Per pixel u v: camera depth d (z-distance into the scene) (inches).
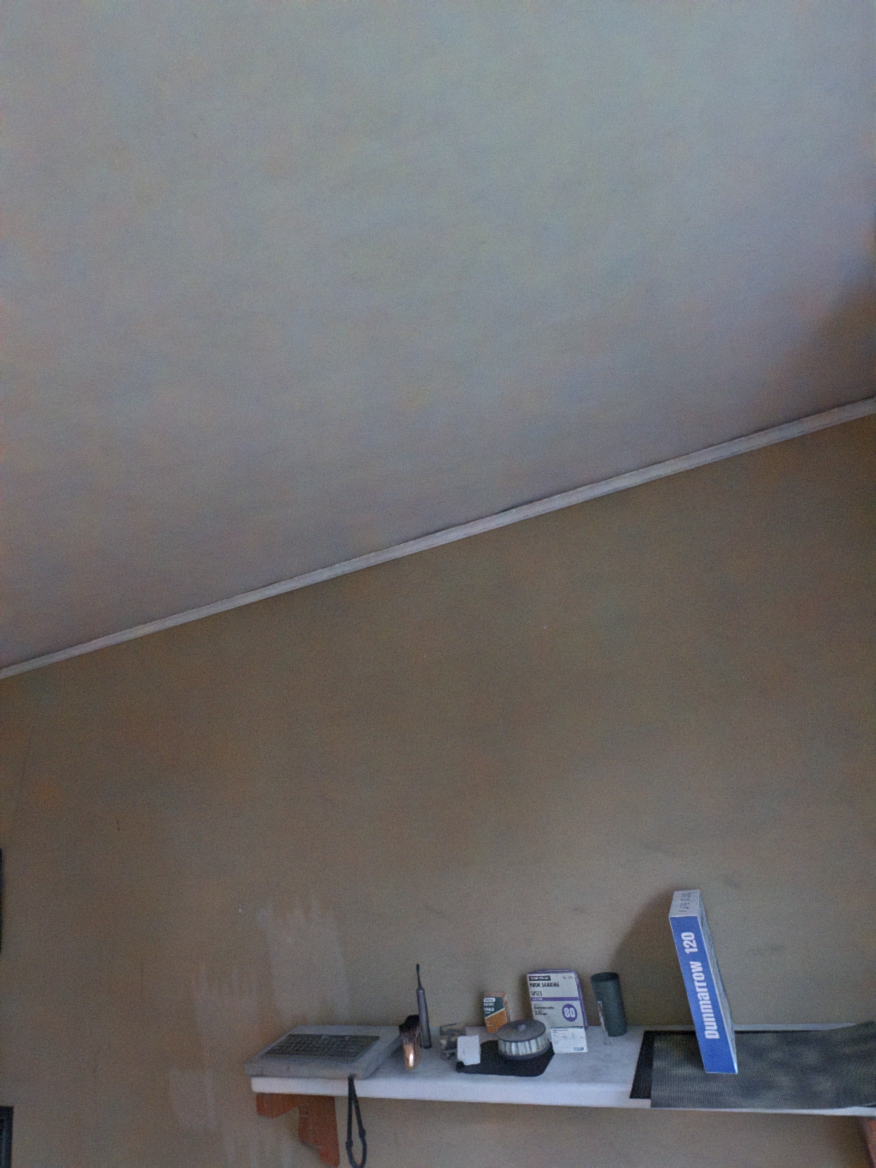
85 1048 83.46
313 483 62.14
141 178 30.13
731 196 36.43
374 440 56.21
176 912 82.41
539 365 49.29
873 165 35.77
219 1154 72.30
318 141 29.74
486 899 66.58
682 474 68.30
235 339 41.50
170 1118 75.94
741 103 31.05
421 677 75.60
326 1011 70.97
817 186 36.63
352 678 79.50
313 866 75.77
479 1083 52.14
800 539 62.06
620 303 43.83
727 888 57.91
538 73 28.28
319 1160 67.47
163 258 34.64
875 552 59.15
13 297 35.54
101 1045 82.51
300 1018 72.04
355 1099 54.45
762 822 57.97
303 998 72.45
